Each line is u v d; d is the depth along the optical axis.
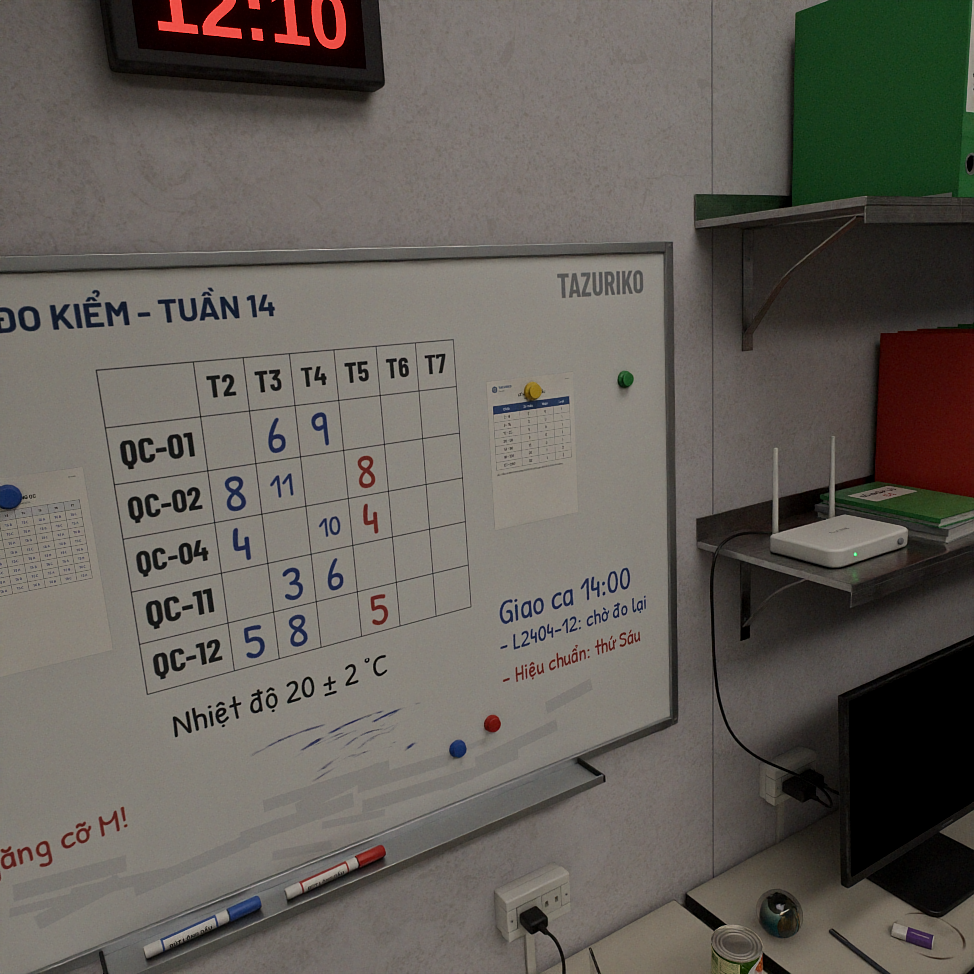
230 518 1.006
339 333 1.042
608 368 1.271
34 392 0.879
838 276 1.531
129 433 0.933
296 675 1.082
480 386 1.159
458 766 1.239
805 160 1.381
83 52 0.865
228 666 1.033
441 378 1.126
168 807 1.021
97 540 0.933
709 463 1.432
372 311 1.060
